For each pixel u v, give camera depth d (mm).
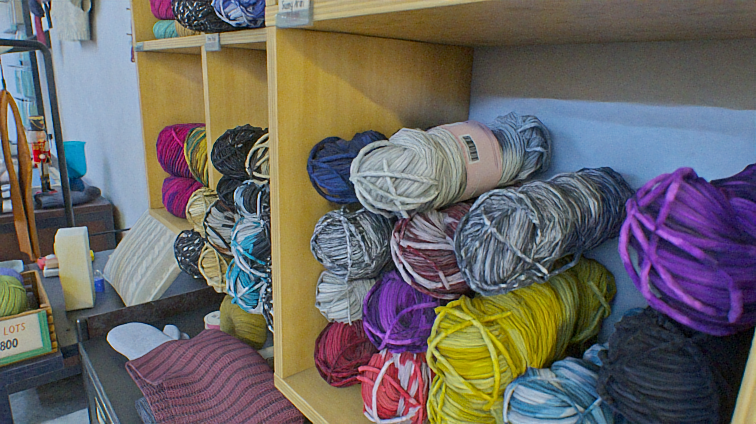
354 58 527
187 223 1129
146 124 1185
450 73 630
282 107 484
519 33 453
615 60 516
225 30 789
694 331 286
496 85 633
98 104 2387
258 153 587
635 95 506
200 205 785
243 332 1039
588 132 550
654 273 262
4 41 1649
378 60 549
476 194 502
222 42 777
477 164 480
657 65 487
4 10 4142
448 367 400
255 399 804
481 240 350
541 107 589
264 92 922
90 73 2422
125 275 1325
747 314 251
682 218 253
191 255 806
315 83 503
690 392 263
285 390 556
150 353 961
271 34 467
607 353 314
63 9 2320
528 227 351
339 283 534
